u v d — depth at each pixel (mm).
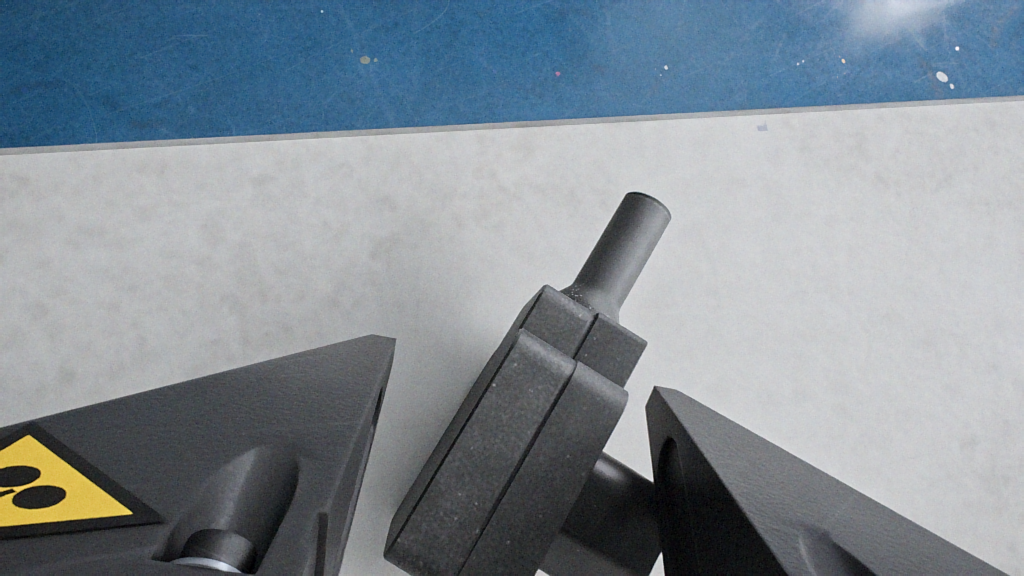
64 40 949
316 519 58
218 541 50
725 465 85
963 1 1198
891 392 144
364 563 122
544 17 1068
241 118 966
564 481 92
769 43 1122
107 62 952
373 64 1011
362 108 996
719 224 145
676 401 105
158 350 124
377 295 131
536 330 103
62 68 941
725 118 150
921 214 153
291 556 51
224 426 68
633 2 1097
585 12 1081
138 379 122
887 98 1137
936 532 140
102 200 127
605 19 1084
